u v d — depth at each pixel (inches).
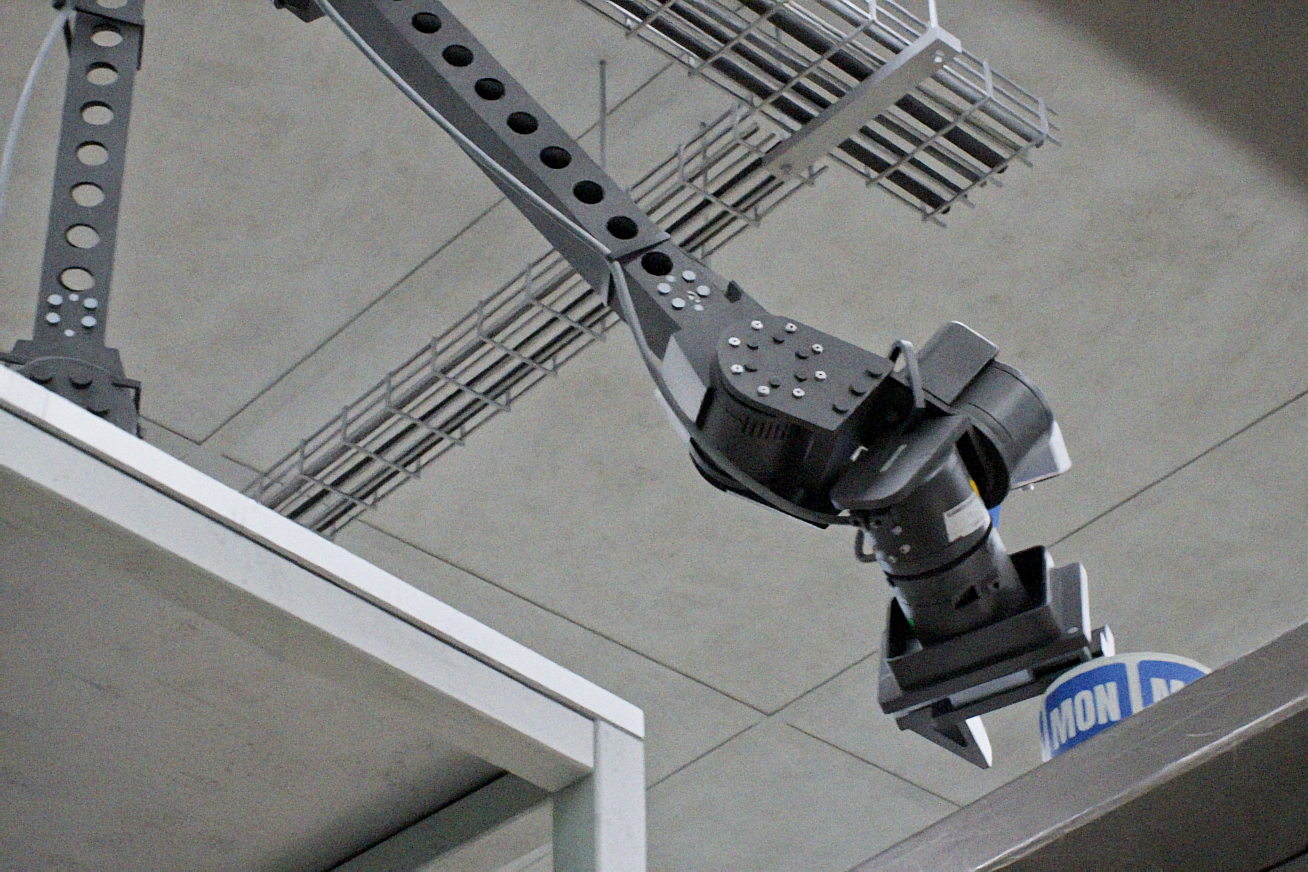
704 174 158.88
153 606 45.40
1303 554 193.64
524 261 169.90
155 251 168.68
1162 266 171.20
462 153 162.86
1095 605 197.77
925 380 56.65
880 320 174.52
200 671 46.81
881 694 56.93
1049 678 56.06
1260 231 169.00
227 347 175.40
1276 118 5.16
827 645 200.91
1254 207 167.41
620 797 47.50
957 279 171.78
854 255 169.99
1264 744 49.94
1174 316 174.70
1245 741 49.85
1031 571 57.93
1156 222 168.25
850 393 55.89
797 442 56.51
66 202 55.97
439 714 46.00
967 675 56.18
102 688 47.13
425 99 60.76
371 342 175.27
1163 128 162.29
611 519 189.34
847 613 197.99
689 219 151.28
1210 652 202.38
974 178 149.28
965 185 165.57
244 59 156.99
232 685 47.13
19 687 47.07
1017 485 59.88
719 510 188.79
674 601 196.56
